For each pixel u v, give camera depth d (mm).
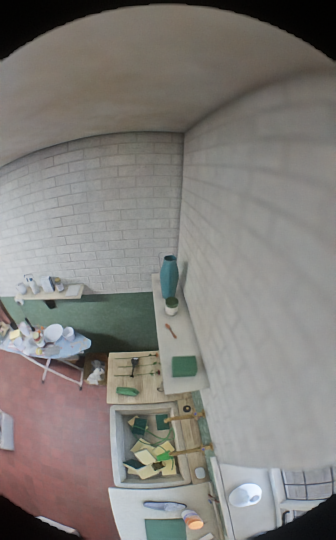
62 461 808
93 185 945
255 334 369
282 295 279
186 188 921
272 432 228
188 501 336
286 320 265
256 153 286
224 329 549
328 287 172
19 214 919
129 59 114
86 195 974
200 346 826
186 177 895
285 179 228
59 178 861
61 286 1247
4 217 888
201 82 210
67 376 1775
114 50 76
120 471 553
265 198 299
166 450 784
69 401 1499
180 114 476
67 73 106
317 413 137
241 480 331
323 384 150
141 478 567
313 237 194
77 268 1284
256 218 344
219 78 176
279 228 274
